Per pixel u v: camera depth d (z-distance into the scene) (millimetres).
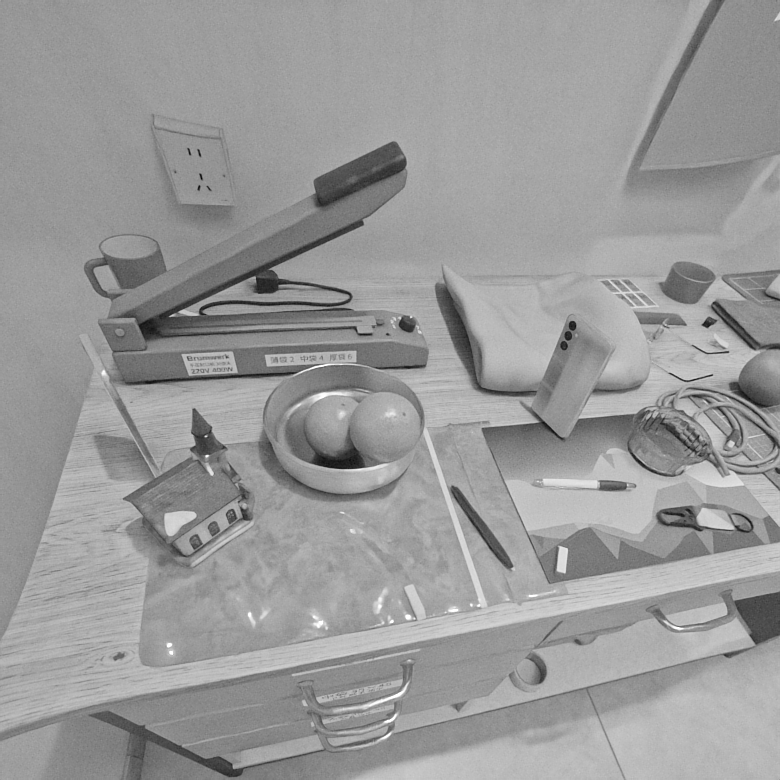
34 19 602
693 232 968
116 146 662
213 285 567
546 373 633
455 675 691
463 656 614
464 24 646
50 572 459
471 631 469
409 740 1146
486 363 670
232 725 633
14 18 603
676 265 969
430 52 653
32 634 422
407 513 549
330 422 514
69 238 731
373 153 523
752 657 1380
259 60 625
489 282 921
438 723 1087
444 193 795
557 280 902
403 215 810
